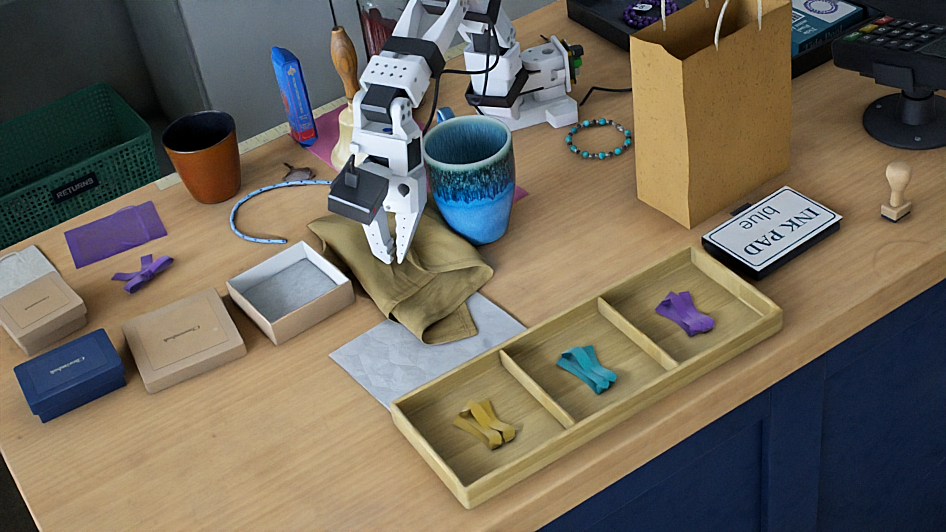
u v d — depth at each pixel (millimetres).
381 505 1038
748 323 1135
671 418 1071
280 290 1254
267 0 2677
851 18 1468
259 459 1095
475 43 1345
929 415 1422
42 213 2871
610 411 1054
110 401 1177
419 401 1106
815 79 1423
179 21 2613
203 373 1189
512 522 1021
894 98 1364
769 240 1199
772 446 1244
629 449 1060
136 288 1294
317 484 1065
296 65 1398
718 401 1098
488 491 1021
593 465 1043
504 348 1130
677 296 1165
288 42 2754
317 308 1212
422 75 1184
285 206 1376
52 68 2947
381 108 1167
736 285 1157
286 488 1066
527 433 1070
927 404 1406
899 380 1344
